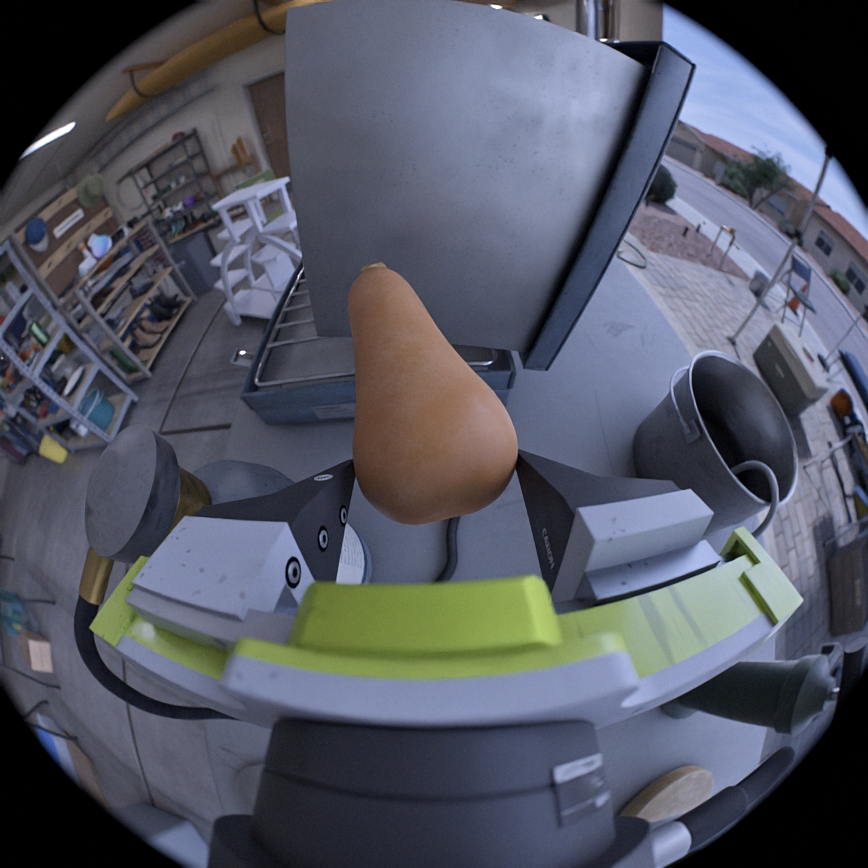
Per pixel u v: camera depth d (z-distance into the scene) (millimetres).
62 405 839
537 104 89
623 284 484
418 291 214
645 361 383
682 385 228
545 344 249
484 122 104
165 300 1758
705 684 137
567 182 130
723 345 1388
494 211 155
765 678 78
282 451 347
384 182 138
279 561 61
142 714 565
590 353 393
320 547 84
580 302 206
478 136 112
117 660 685
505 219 160
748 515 176
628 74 54
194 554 55
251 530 64
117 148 1390
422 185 141
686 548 56
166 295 1845
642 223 2360
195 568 52
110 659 676
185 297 1932
